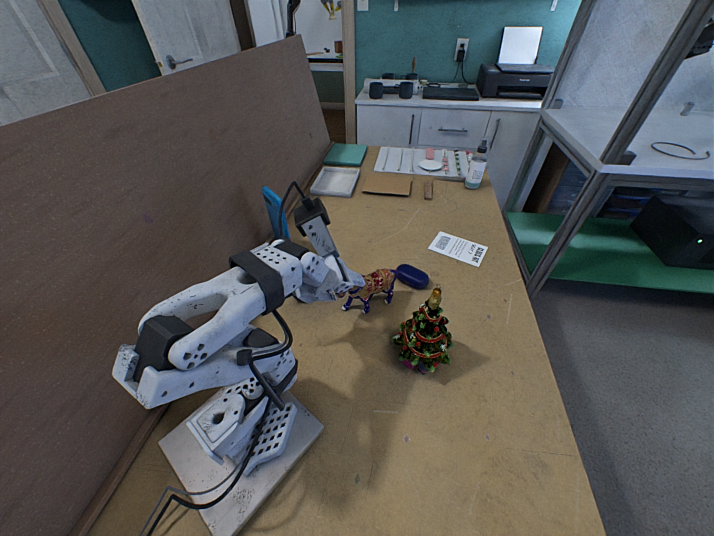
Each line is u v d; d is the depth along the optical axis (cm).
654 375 124.9
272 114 70.4
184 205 44.9
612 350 133.7
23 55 127.0
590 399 117.7
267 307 25.7
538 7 170.1
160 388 19.2
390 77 186.0
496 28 179.5
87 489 31.5
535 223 167.7
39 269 28.4
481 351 45.9
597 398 117.9
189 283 45.3
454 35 185.3
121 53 168.0
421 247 64.8
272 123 70.2
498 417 38.7
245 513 30.6
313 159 93.0
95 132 33.5
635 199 180.2
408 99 171.2
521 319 50.3
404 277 55.2
